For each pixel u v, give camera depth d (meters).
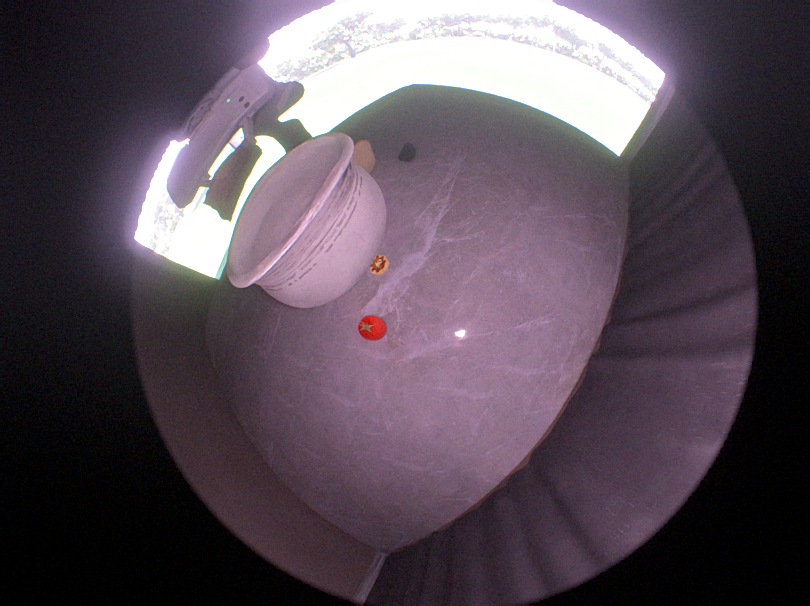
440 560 0.144
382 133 0.539
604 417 0.205
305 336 0.400
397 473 0.321
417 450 0.333
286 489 0.333
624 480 0.086
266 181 0.234
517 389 0.347
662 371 0.137
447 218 0.431
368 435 0.345
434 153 0.486
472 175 0.456
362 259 0.284
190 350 0.353
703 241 0.092
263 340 0.408
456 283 0.399
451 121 0.527
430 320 0.387
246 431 0.345
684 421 0.056
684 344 0.114
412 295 0.400
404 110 0.576
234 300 0.452
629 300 0.302
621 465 0.110
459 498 0.296
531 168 0.454
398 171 0.478
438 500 0.297
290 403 0.367
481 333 0.375
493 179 0.449
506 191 0.439
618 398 0.205
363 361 0.379
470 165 0.465
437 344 0.377
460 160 0.472
